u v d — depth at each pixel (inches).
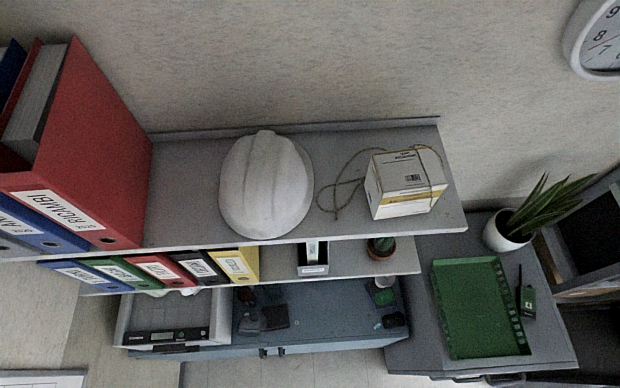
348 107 31.79
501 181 47.23
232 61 26.30
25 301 37.44
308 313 57.67
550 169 45.06
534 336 46.46
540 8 23.98
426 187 25.39
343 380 80.47
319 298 58.82
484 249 52.37
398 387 79.64
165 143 33.91
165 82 27.71
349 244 43.95
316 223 29.61
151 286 40.03
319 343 55.63
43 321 39.78
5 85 21.72
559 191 40.38
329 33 24.66
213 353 60.60
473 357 45.18
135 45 24.50
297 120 32.96
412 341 57.69
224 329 51.58
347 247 43.77
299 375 81.09
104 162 24.58
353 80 28.85
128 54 25.13
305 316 57.45
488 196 51.33
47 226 24.27
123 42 24.22
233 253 31.27
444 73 28.81
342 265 42.66
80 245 27.68
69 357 43.64
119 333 47.72
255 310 58.02
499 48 26.85
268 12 22.92
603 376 75.64
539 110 34.01
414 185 25.38
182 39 24.32
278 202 26.26
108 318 52.57
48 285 40.89
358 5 22.90
